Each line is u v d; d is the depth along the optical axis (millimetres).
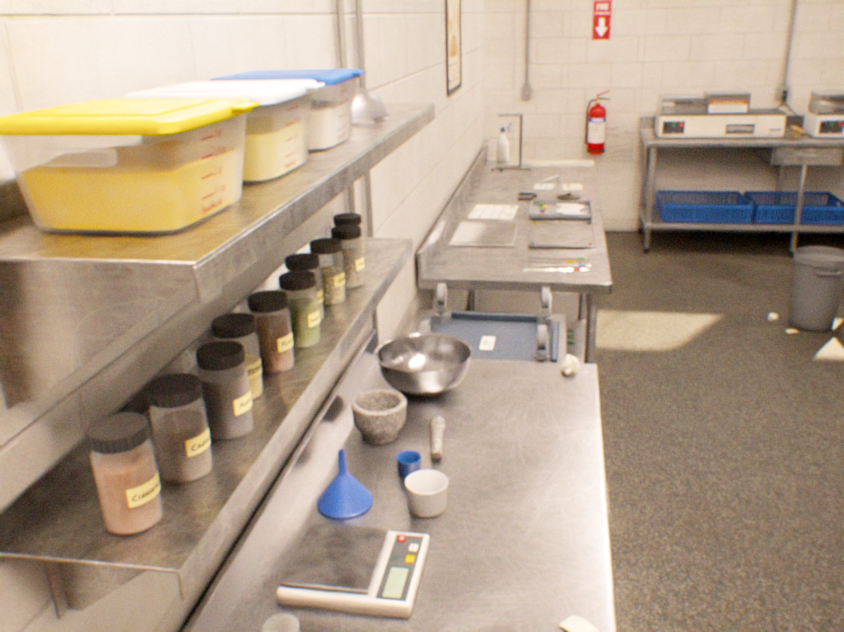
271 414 1041
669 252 6260
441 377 1963
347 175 1056
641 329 4768
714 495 3124
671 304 5157
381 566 1375
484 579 1377
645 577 2684
